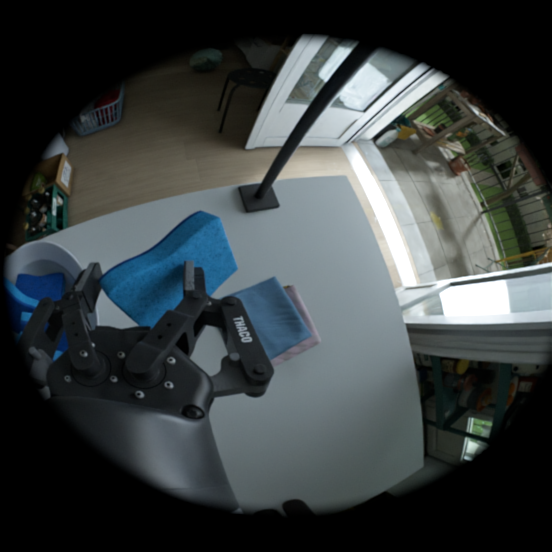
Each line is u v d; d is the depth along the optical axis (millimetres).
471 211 1988
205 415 77
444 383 887
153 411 56
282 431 379
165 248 159
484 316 445
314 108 191
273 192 434
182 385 84
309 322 417
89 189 973
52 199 729
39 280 237
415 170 1764
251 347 109
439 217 1745
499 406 539
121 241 349
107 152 1020
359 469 409
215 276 199
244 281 406
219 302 138
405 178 1689
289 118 1081
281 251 434
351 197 502
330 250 464
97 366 74
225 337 134
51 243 239
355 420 427
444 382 887
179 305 122
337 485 384
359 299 468
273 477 349
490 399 781
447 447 1201
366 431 431
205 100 1268
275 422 379
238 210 421
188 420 64
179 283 171
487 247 1993
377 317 475
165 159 1137
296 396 400
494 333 382
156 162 1118
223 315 125
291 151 274
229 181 1236
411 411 476
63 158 762
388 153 1690
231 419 357
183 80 1238
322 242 461
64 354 74
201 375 92
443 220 1759
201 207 401
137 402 71
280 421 382
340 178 503
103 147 1011
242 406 368
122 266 143
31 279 227
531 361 259
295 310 404
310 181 477
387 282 496
